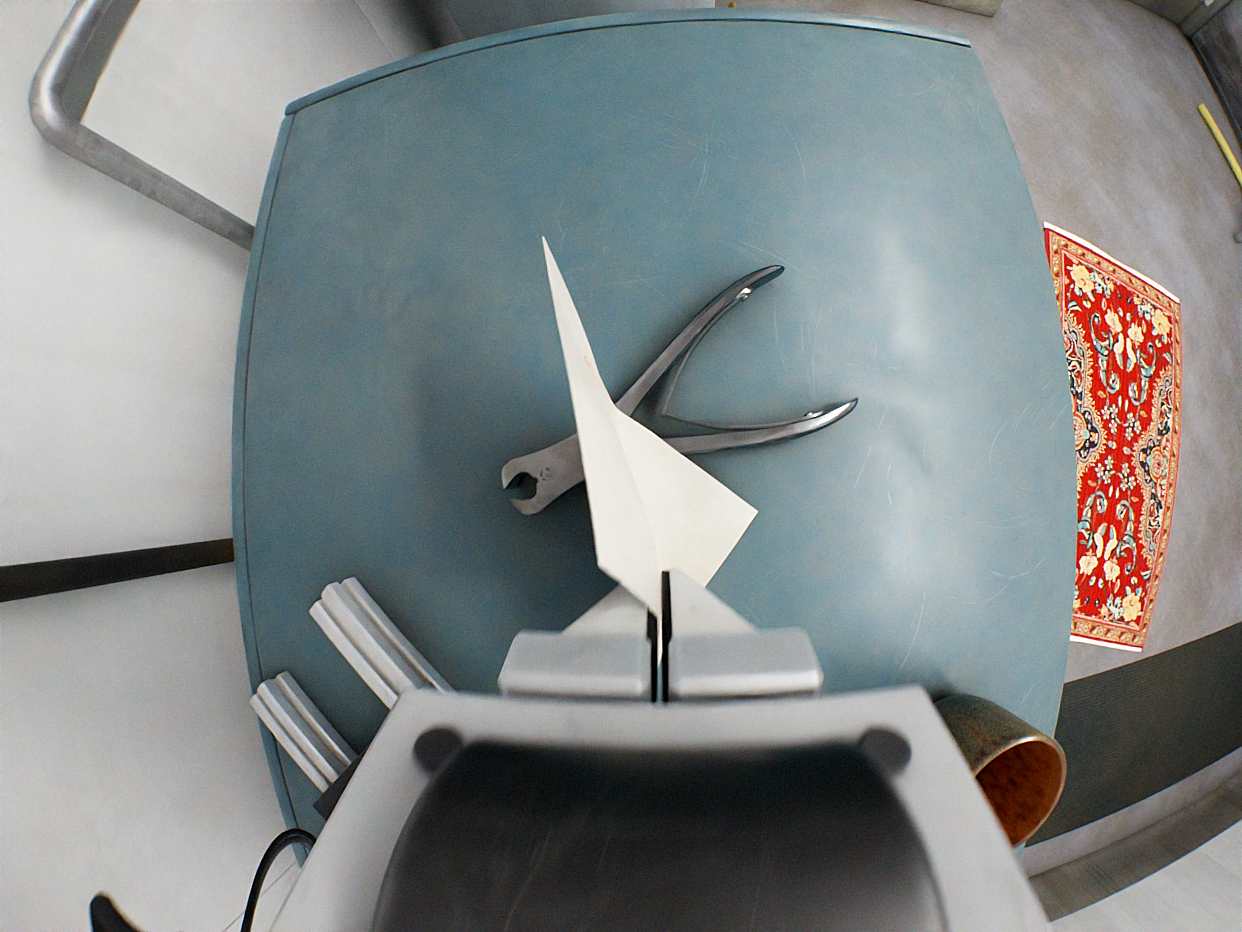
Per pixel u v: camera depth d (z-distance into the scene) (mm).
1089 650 1070
